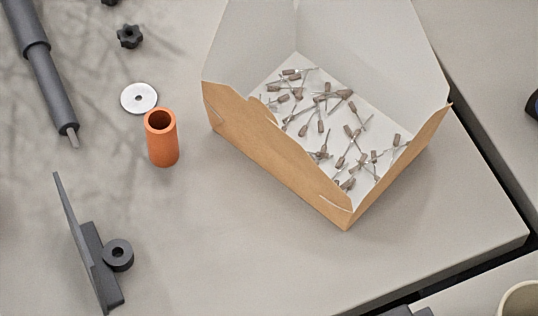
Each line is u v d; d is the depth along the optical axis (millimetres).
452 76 1236
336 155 1177
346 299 1089
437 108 1130
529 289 1011
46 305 1078
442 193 1156
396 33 1101
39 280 1092
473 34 1268
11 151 1170
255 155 1153
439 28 1272
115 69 1230
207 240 1120
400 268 1108
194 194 1148
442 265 1111
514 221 1140
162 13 1273
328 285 1097
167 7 1278
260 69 1207
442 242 1125
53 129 1186
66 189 1147
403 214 1141
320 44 1206
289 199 1147
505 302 1008
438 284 1284
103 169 1161
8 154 1168
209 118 1168
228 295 1088
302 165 1073
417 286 1119
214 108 1139
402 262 1112
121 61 1235
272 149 1105
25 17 1223
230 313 1078
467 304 1090
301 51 1242
